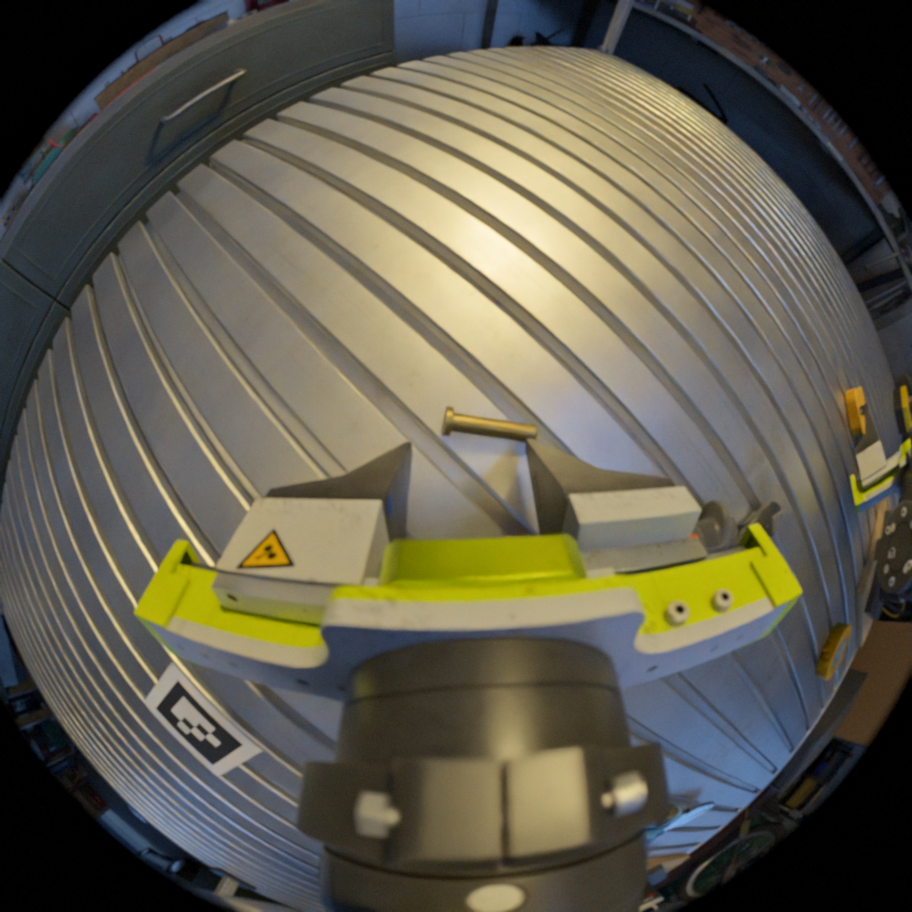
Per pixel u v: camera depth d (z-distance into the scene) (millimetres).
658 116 227
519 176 186
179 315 162
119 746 109
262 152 183
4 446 195
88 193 149
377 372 163
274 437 157
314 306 166
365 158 183
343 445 158
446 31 514
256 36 123
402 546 61
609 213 190
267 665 62
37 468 139
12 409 200
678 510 81
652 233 187
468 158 189
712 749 141
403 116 192
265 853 106
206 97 185
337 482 105
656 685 150
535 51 241
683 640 59
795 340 189
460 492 159
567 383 167
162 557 145
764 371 180
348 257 176
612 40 229
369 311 167
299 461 156
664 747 154
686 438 168
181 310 162
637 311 176
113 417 152
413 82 204
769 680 150
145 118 131
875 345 228
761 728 143
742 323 183
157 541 145
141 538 148
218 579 68
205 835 96
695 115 249
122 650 131
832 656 132
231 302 164
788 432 182
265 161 181
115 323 159
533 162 195
